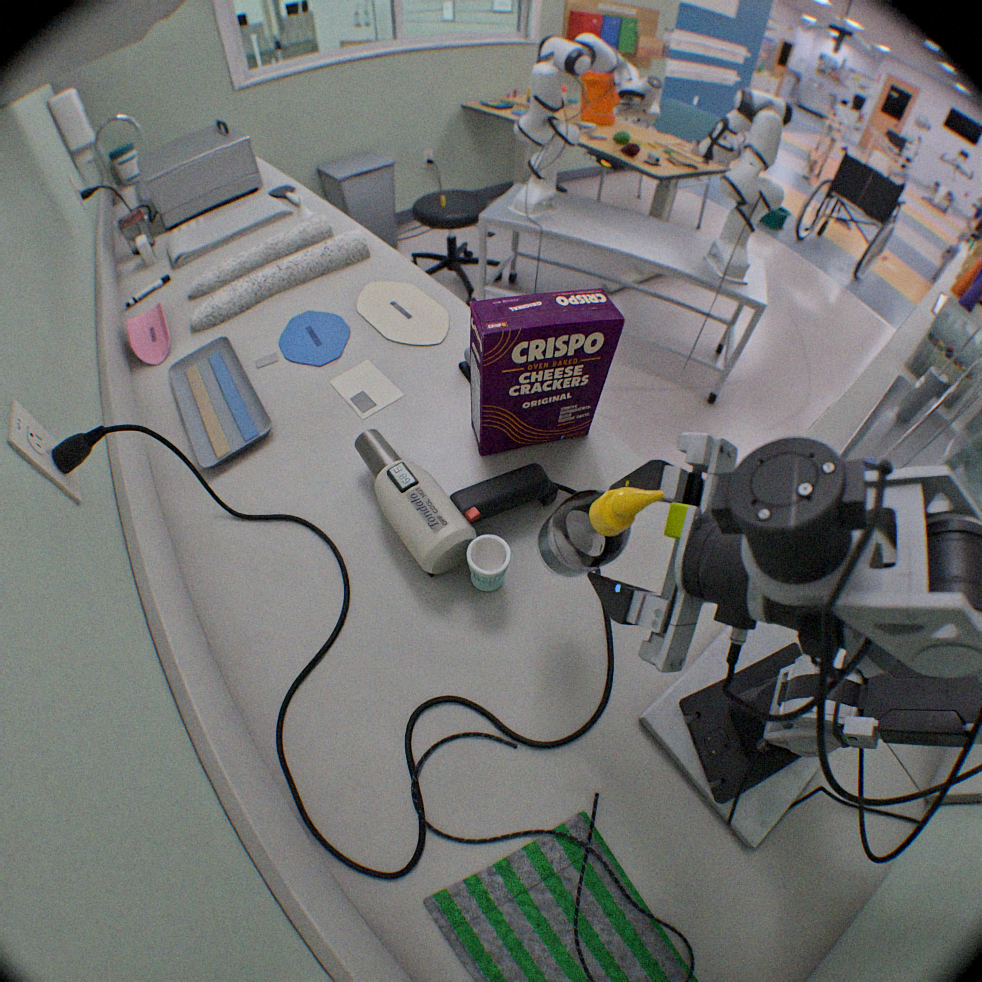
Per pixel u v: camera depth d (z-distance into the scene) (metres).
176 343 0.756
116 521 0.447
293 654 0.490
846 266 2.750
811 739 0.302
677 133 2.263
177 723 0.347
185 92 1.263
